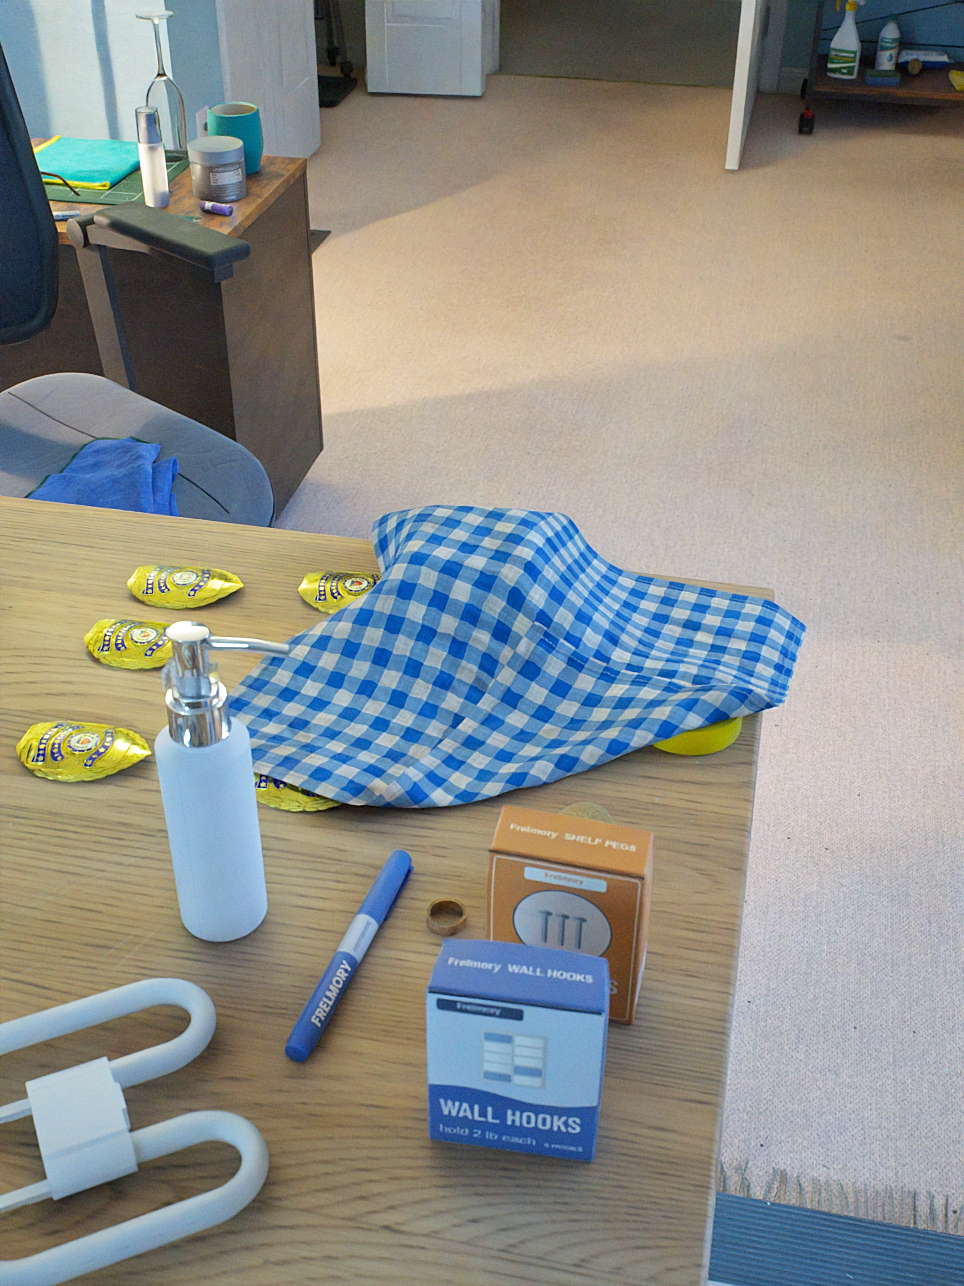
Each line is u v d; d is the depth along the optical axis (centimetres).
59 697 90.1
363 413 290.2
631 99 480.2
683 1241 60.2
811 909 179.7
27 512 108.5
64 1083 63.7
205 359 213.2
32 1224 60.6
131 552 104.0
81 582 100.8
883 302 339.3
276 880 77.2
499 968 59.3
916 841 189.8
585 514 258.2
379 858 78.6
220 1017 69.7
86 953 72.9
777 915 178.8
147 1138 62.0
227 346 211.4
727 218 385.9
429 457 275.3
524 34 553.6
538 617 90.5
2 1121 63.9
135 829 80.4
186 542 105.2
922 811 194.6
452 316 330.7
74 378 189.6
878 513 259.3
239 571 102.1
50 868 77.8
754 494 264.6
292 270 235.3
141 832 80.2
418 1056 67.9
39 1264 57.2
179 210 213.8
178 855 70.6
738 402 295.5
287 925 74.6
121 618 96.5
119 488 164.4
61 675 91.9
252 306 219.6
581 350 315.9
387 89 477.9
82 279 210.1
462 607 90.2
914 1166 149.9
